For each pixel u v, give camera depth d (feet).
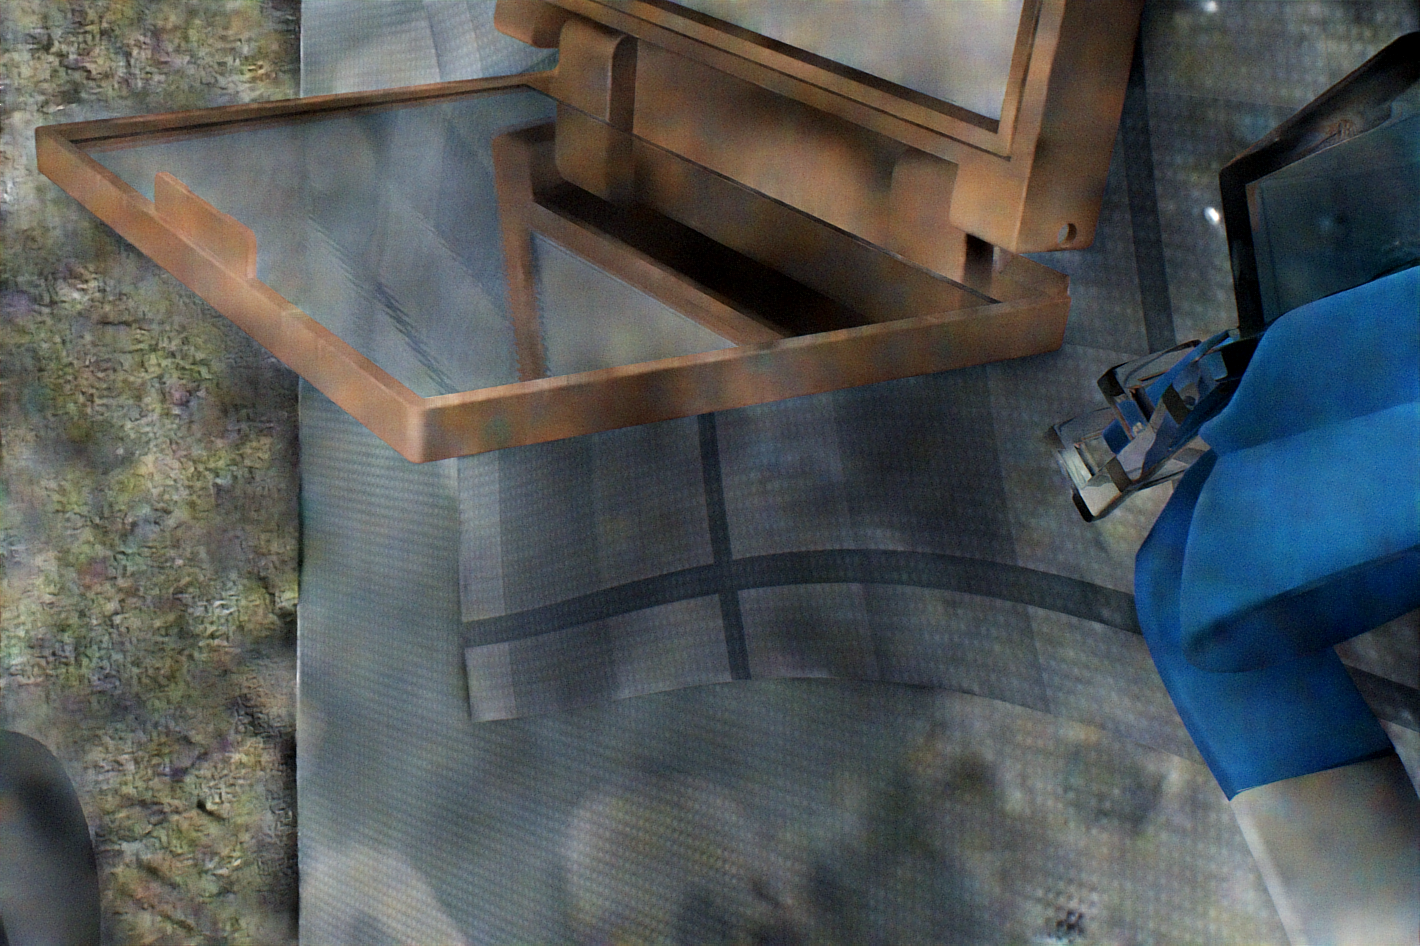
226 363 1.257
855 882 0.717
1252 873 0.584
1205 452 0.477
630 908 0.823
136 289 1.239
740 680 0.771
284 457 1.268
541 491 0.873
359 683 1.004
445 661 0.941
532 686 0.877
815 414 0.735
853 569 0.718
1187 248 0.606
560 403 0.577
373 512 0.997
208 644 1.248
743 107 0.751
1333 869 0.468
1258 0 0.585
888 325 0.614
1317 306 0.398
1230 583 0.414
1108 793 0.627
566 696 0.857
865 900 0.713
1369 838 0.472
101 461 1.228
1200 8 0.602
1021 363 0.658
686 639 0.793
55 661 1.215
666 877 0.805
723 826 0.777
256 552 1.260
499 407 0.570
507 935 0.894
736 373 0.596
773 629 0.752
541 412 0.576
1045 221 0.620
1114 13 0.611
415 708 0.961
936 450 0.687
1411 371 0.382
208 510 1.250
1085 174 0.621
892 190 0.674
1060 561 0.641
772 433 0.754
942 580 0.683
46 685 1.212
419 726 0.958
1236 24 0.592
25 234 1.216
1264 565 0.404
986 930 0.667
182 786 1.239
